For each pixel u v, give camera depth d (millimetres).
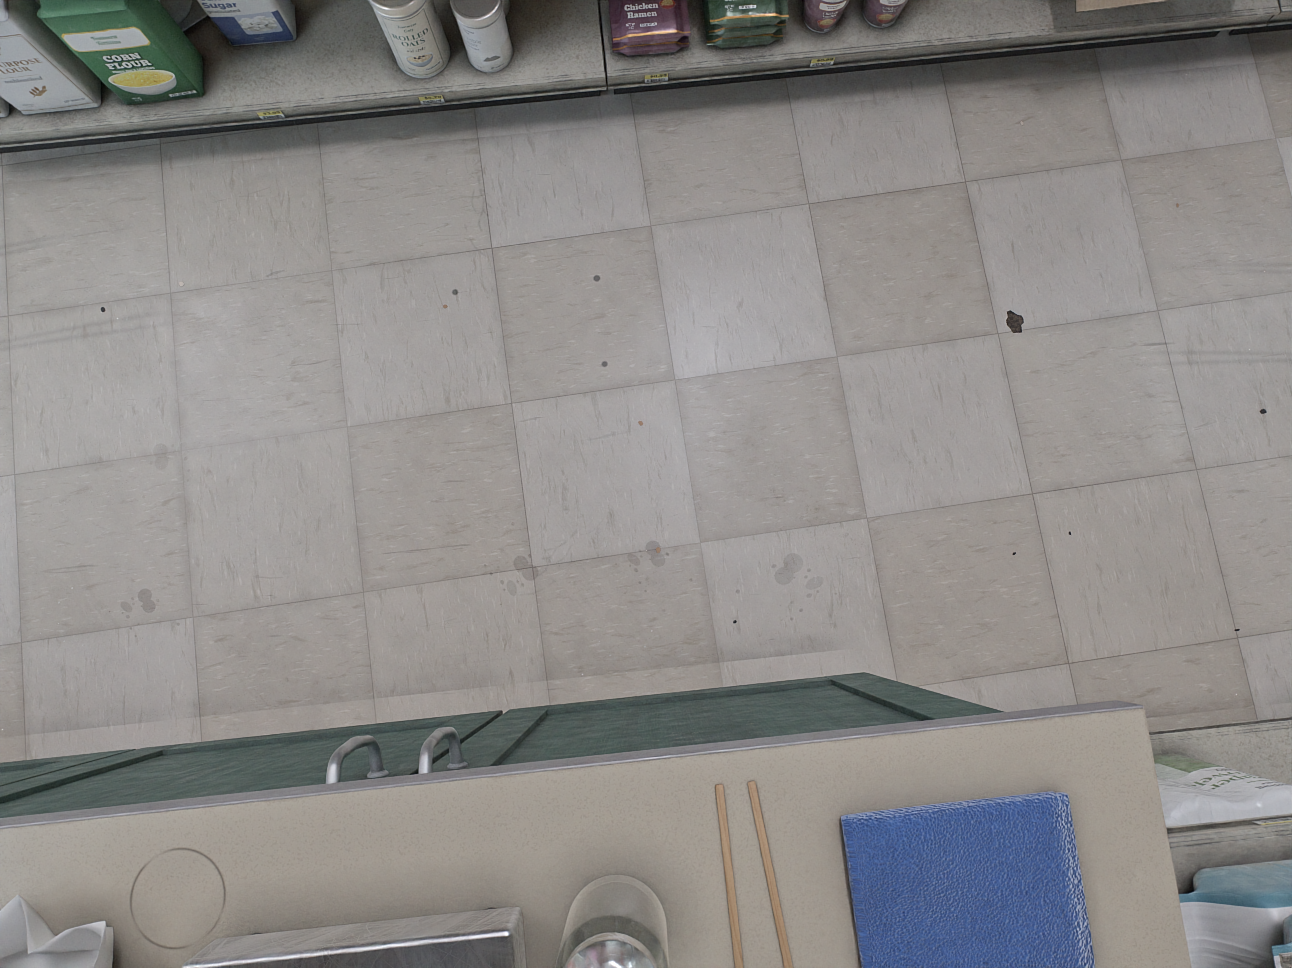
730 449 1602
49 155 1690
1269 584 1563
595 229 1665
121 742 1528
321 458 1601
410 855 643
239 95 1545
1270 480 1591
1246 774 1197
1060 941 617
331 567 1572
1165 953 632
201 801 665
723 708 1203
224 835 645
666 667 1544
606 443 1604
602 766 652
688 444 1603
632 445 1603
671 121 1698
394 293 1647
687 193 1676
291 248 1661
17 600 1564
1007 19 1564
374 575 1569
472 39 1465
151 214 1672
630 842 644
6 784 1130
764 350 1629
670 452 1601
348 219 1670
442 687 1540
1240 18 1572
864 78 1710
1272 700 1533
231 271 1655
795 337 1633
